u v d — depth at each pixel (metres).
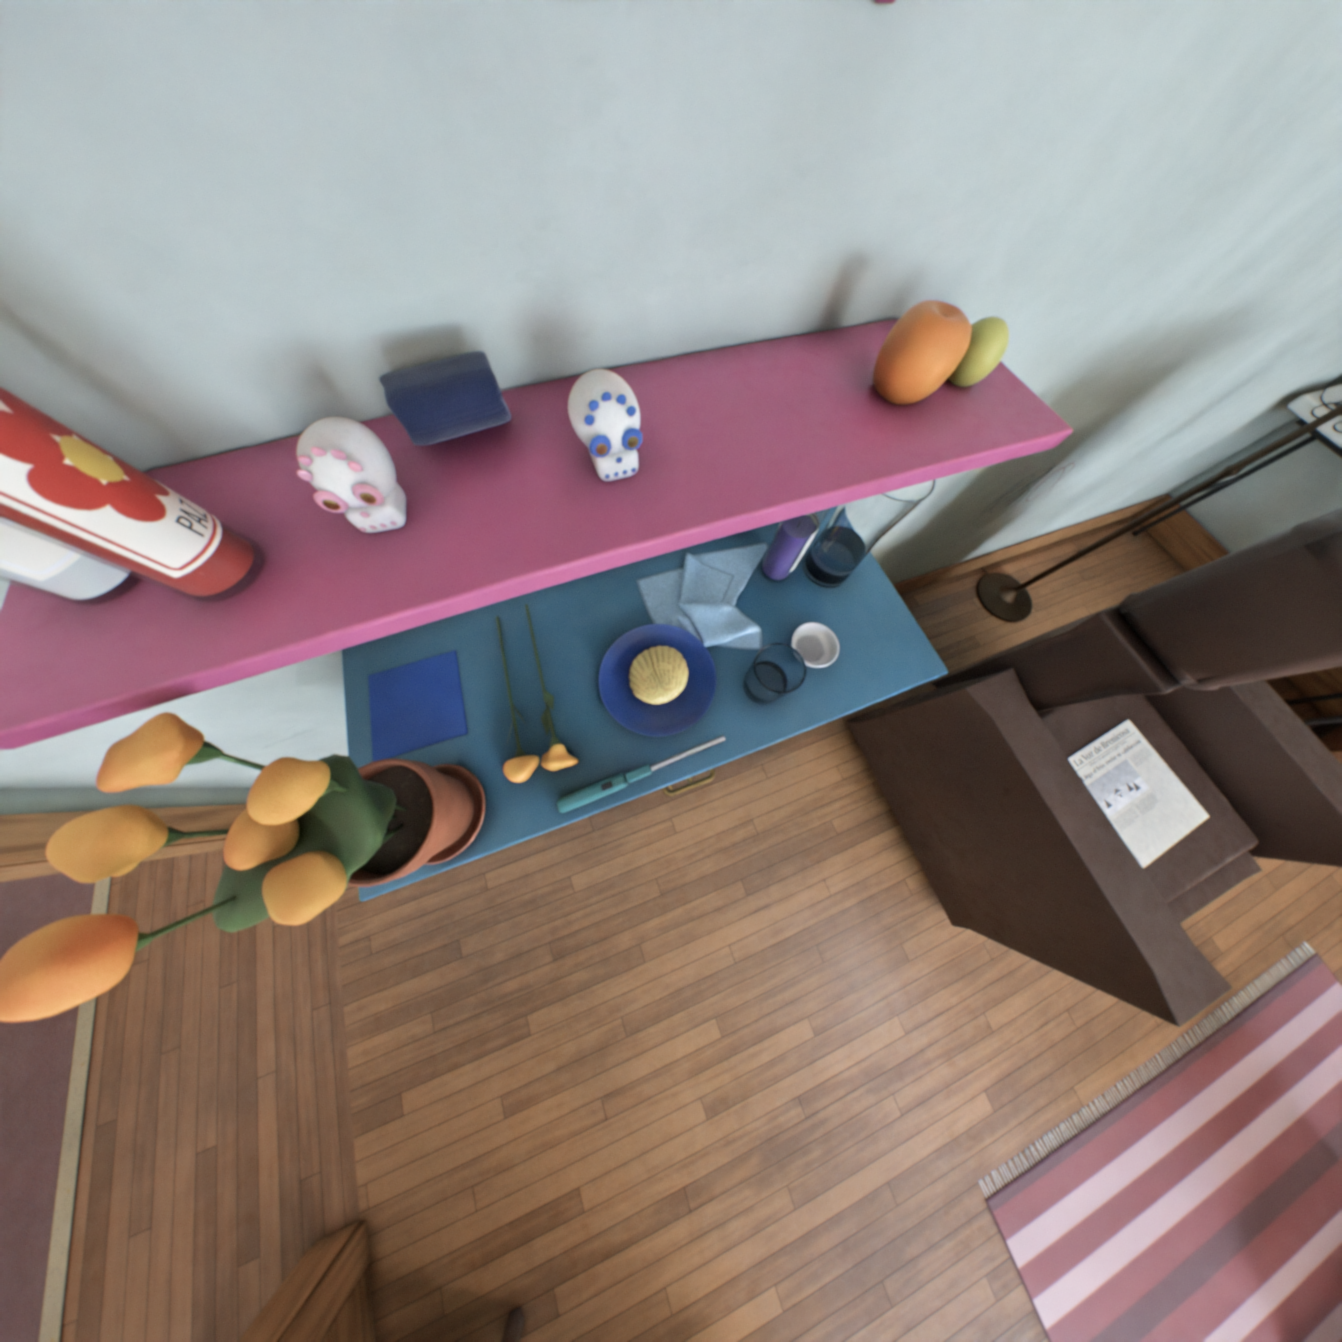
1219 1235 0.886
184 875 1.097
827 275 0.335
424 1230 0.853
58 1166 0.855
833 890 1.157
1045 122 0.281
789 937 1.107
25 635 0.228
